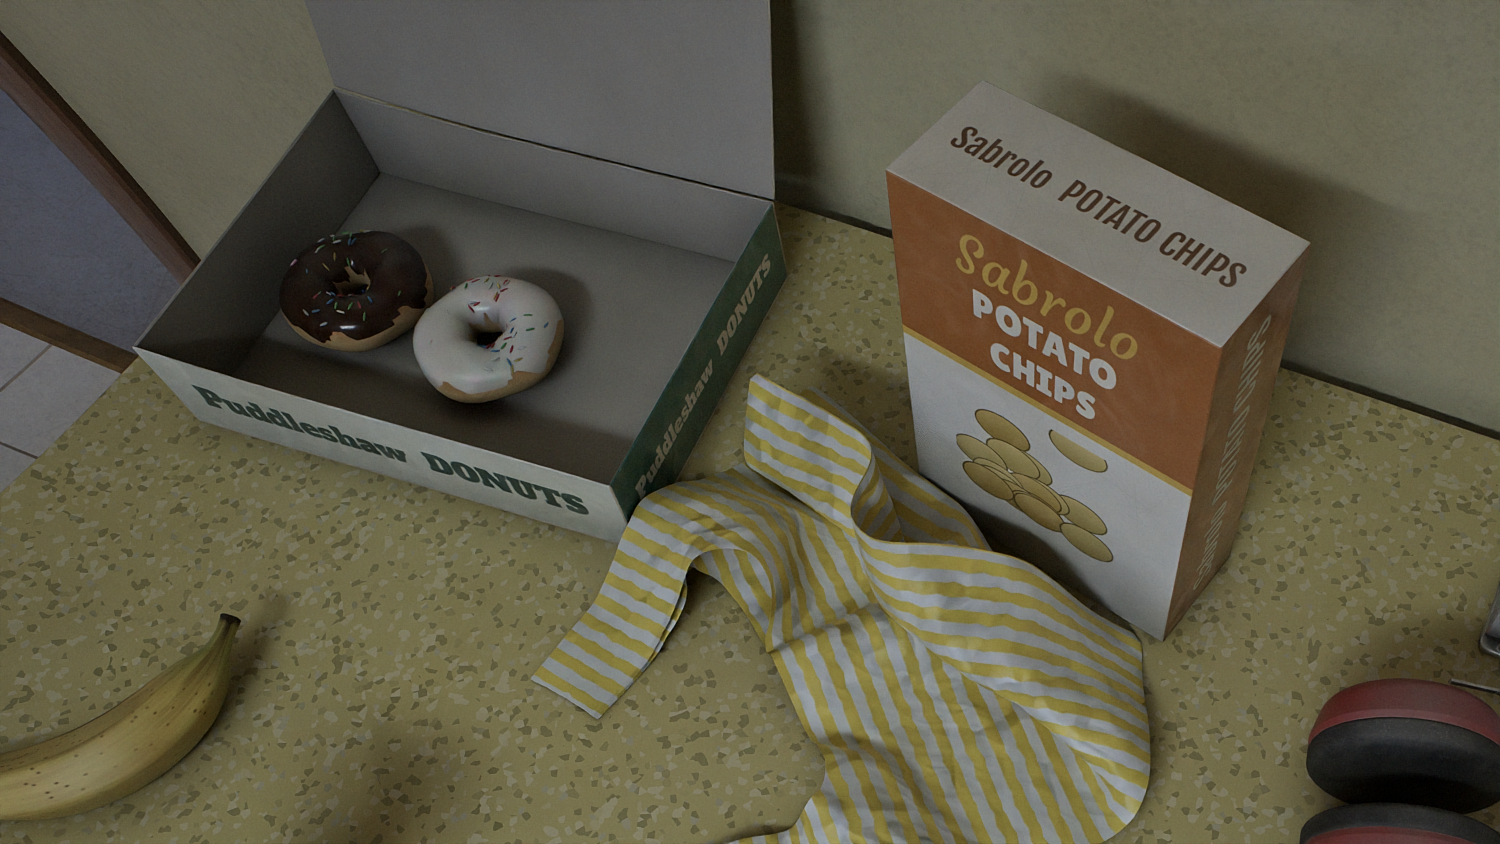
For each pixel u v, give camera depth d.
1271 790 0.671
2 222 1.820
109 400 0.772
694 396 0.736
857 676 0.683
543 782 0.674
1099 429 0.591
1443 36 0.590
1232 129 0.677
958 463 0.690
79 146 1.168
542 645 0.706
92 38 1.050
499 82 0.755
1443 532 0.733
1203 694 0.693
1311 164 0.676
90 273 1.795
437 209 0.831
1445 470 0.749
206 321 0.750
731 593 0.716
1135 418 0.569
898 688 0.688
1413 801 0.638
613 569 0.711
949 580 0.652
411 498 0.744
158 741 0.652
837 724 0.682
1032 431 0.625
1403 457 0.753
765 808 0.668
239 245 0.757
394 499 0.744
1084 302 0.530
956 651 0.659
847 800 0.640
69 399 1.713
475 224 0.825
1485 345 0.730
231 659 0.703
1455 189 0.654
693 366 0.723
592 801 0.670
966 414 0.649
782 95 0.782
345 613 0.714
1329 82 0.632
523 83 0.751
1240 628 0.709
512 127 0.773
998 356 0.595
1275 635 0.707
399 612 0.714
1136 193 0.534
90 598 0.719
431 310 0.753
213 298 0.751
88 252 1.809
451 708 0.691
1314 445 0.756
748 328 0.775
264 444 0.760
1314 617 0.712
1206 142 0.691
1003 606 0.654
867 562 0.655
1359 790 0.637
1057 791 0.669
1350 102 0.636
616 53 0.721
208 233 1.221
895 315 0.796
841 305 0.799
